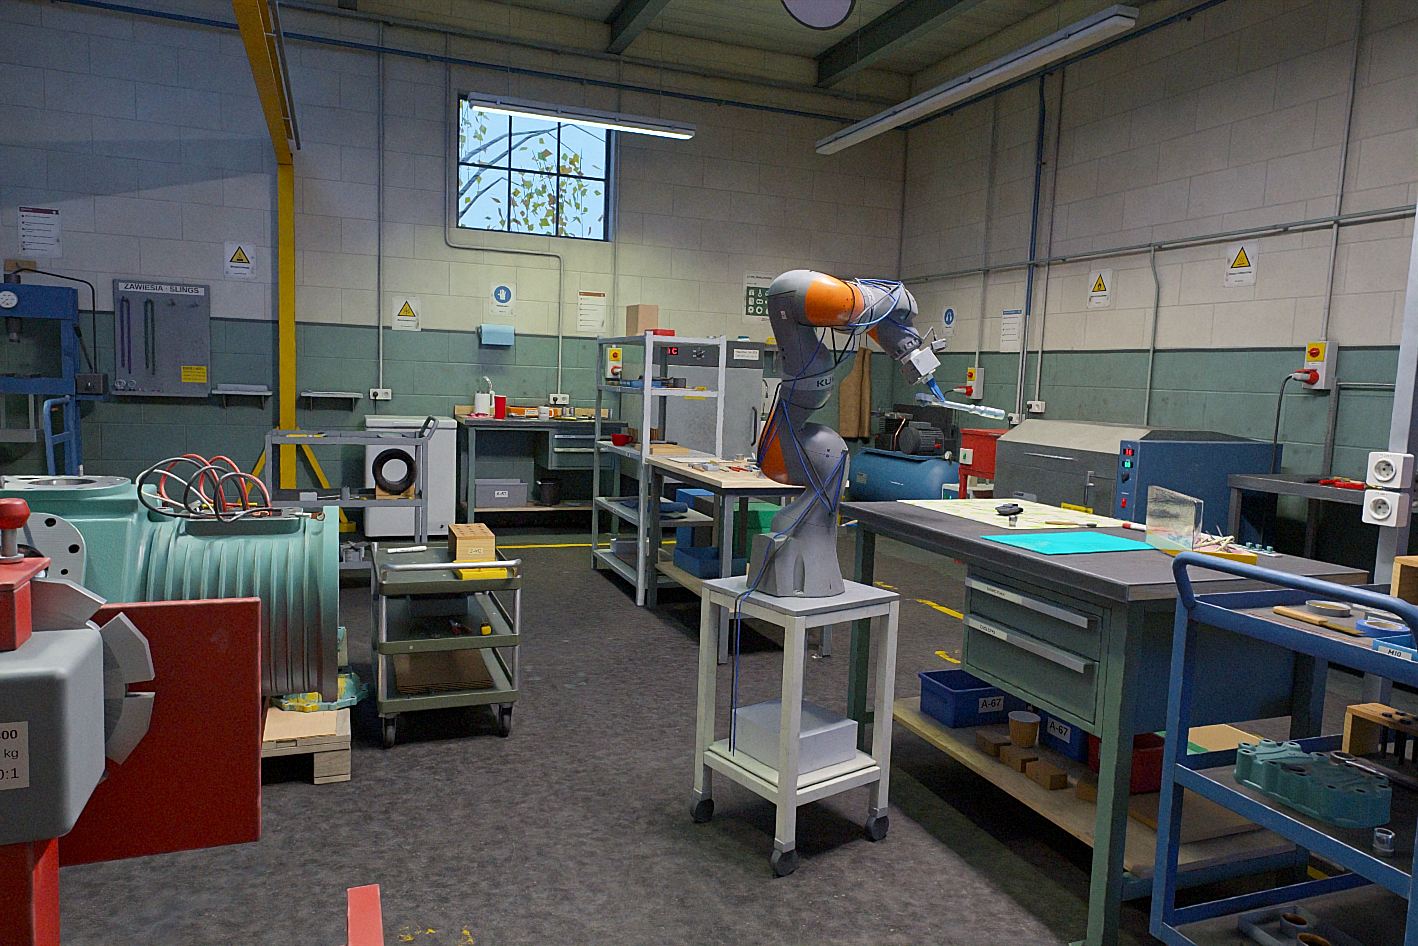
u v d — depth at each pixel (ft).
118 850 3.570
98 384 20.095
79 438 20.480
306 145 22.171
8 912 2.975
